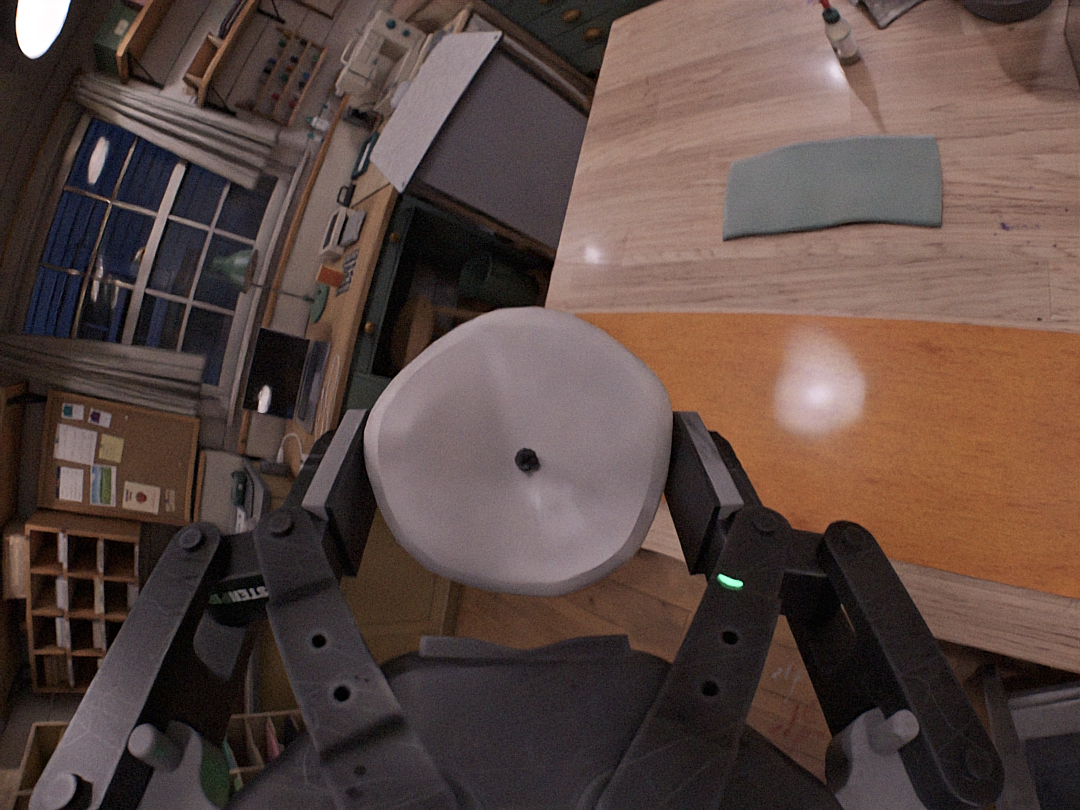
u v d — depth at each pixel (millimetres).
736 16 431
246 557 76
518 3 1501
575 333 112
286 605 59
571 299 534
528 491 115
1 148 869
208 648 72
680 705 51
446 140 970
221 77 1386
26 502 1069
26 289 1053
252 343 1697
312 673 51
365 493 107
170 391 1451
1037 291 220
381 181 1520
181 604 60
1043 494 204
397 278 2089
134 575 1217
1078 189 198
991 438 235
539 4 1495
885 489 283
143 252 1368
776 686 1036
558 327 112
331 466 95
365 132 1826
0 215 914
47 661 965
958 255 264
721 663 56
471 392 111
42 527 980
